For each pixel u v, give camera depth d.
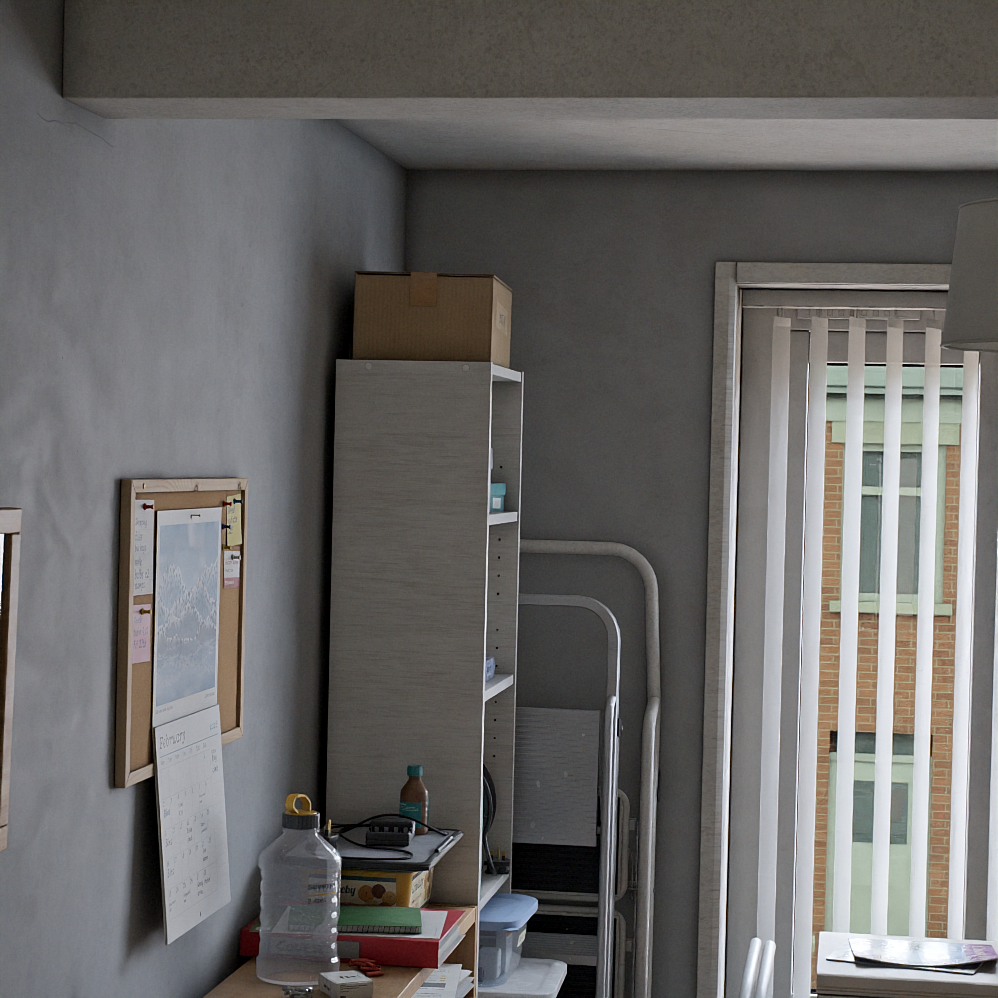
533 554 4.669
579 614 4.656
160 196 3.045
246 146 3.464
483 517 3.975
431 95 2.589
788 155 4.352
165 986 3.164
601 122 3.991
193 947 3.296
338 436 4.013
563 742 4.452
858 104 2.562
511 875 4.381
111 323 2.858
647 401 4.628
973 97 2.497
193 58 2.632
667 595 4.627
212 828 3.266
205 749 3.254
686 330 4.613
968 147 4.187
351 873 3.757
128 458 2.940
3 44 2.474
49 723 2.674
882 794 4.692
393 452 3.998
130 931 3.001
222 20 2.626
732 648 4.833
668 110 2.638
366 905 3.742
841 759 4.684
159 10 2.637
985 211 3.016
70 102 2.689
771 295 4.693
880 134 4.053
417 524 3.993
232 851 3.493
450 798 3.991
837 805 4.673
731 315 4.586
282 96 2.616
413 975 3.429
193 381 3.220
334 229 4.061
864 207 4.554
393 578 4.001
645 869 4.485
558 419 4.657
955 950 4.312
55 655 2.688
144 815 3.048
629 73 2.553
